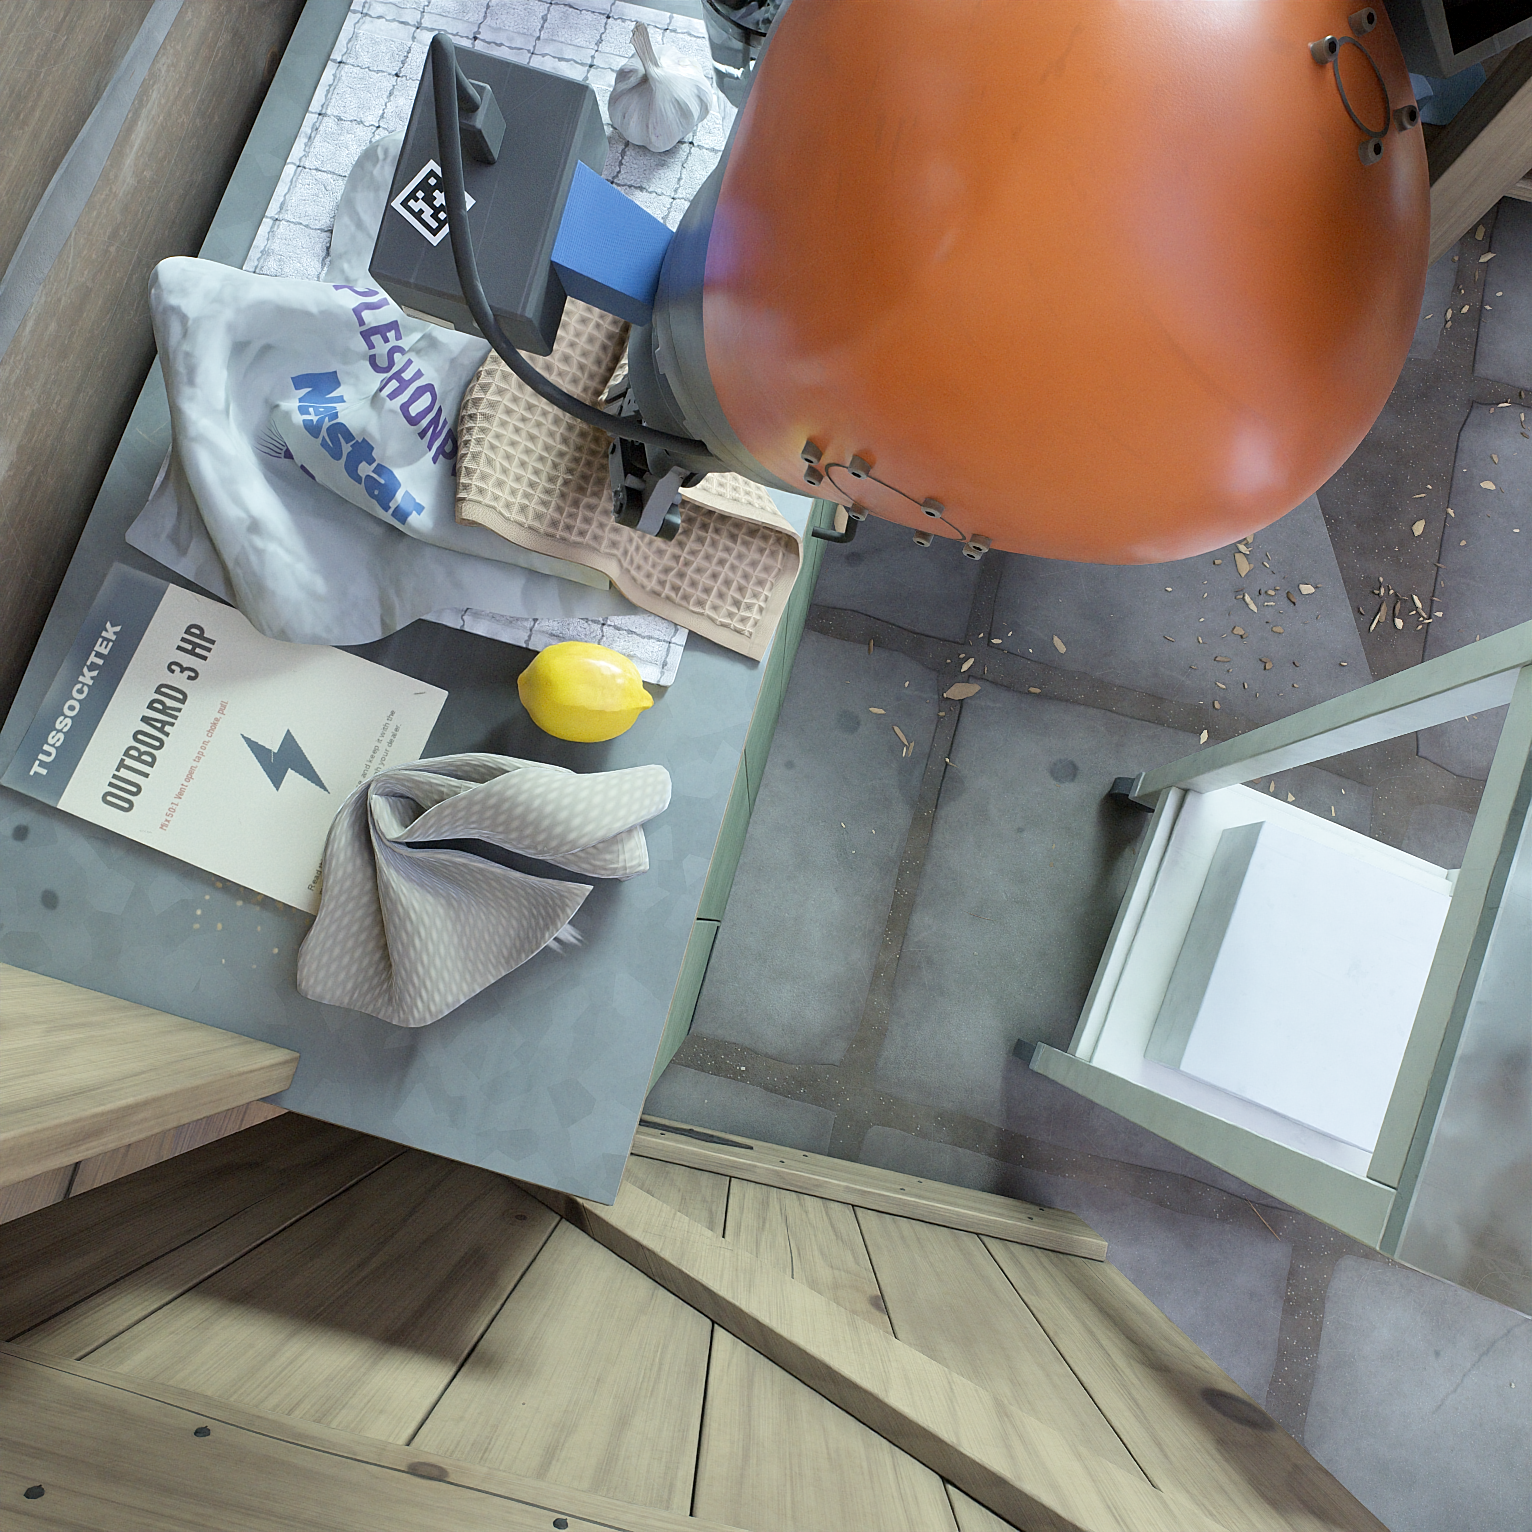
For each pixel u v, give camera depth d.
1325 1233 1.307
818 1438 0.571
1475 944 0.579
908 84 0.149
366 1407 0.500
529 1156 0.525
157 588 0.576
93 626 0.572
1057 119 0.135
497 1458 0.482
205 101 0.618
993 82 0.140
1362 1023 1.040
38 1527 0.339
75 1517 0.348
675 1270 0.742
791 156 0.173
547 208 0.268
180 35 0.592
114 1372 0.440
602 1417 0.542
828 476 0.224
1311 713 0.911
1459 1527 1.245
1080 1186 1.317
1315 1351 1.283
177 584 0.580
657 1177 1.045
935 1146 1.326
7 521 0.560
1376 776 1.411
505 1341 0.605
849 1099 1.336
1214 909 1.108
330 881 0.511
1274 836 1.074
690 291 0.249
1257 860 1.069
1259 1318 1.289
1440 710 0.747
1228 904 1.079
